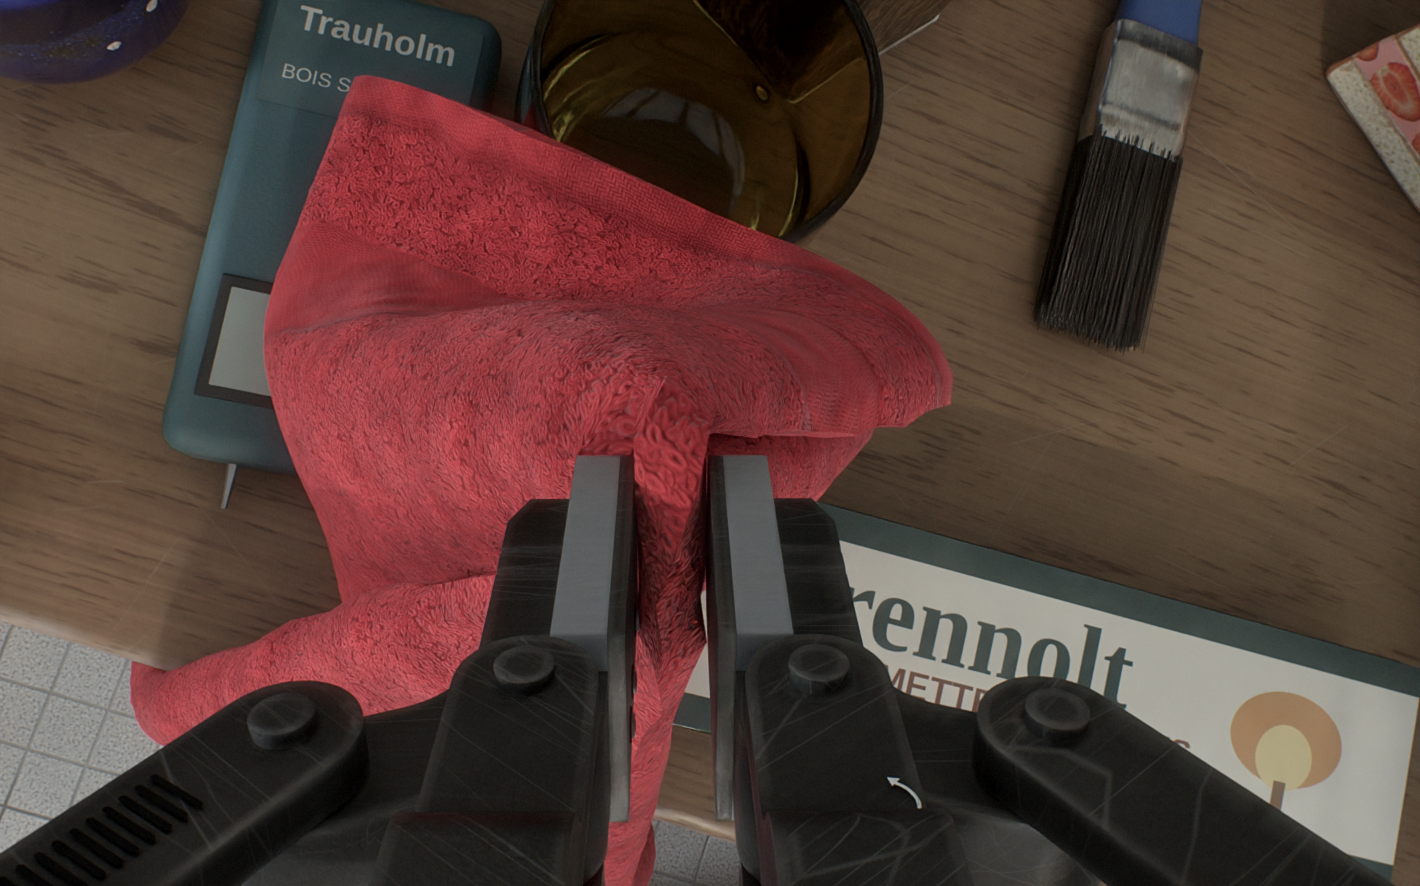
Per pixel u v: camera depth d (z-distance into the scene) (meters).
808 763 0.093
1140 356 0.368
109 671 1.086
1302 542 0.373
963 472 0.353
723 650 0.110
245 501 0.314
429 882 0.076
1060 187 0.368
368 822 0.095
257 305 0.296
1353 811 0.334
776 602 0.114
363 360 0.210
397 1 0.312
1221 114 0.382
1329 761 0.334
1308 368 0.379
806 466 0.217
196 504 0.312
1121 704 0.324
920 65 0.363
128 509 0.309
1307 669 0.335
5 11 0.257
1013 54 0.370
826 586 0.123
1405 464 0.382
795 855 0.078
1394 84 0.369
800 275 0.240
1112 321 0.353
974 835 0.097
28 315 0.309
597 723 0.102
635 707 0.155
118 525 0.308
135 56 0.301
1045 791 0.091
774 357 0.179
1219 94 0.382
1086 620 0.324
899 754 0.094
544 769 0.092
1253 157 0.383
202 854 0.085
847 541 0.313
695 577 0.138
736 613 0.112
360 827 0.095
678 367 0.143
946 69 0.365
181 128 0.320
